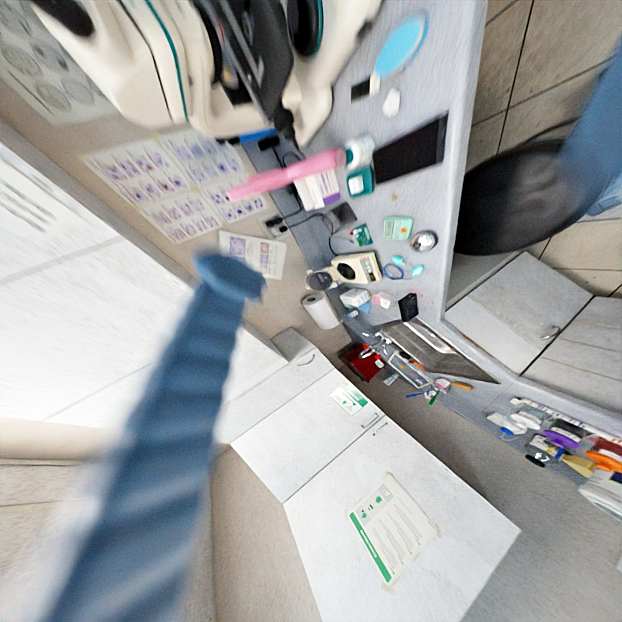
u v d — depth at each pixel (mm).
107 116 453
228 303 110
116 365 465
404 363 1218
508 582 622
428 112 310
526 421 634
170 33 208
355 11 258
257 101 342
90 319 397
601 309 774
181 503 55
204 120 347
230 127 398
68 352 405
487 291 791
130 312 426
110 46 191
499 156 461
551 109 630
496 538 566
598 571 587
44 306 353
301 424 921
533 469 802
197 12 233
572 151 54
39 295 343
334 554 650
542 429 747
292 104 410
